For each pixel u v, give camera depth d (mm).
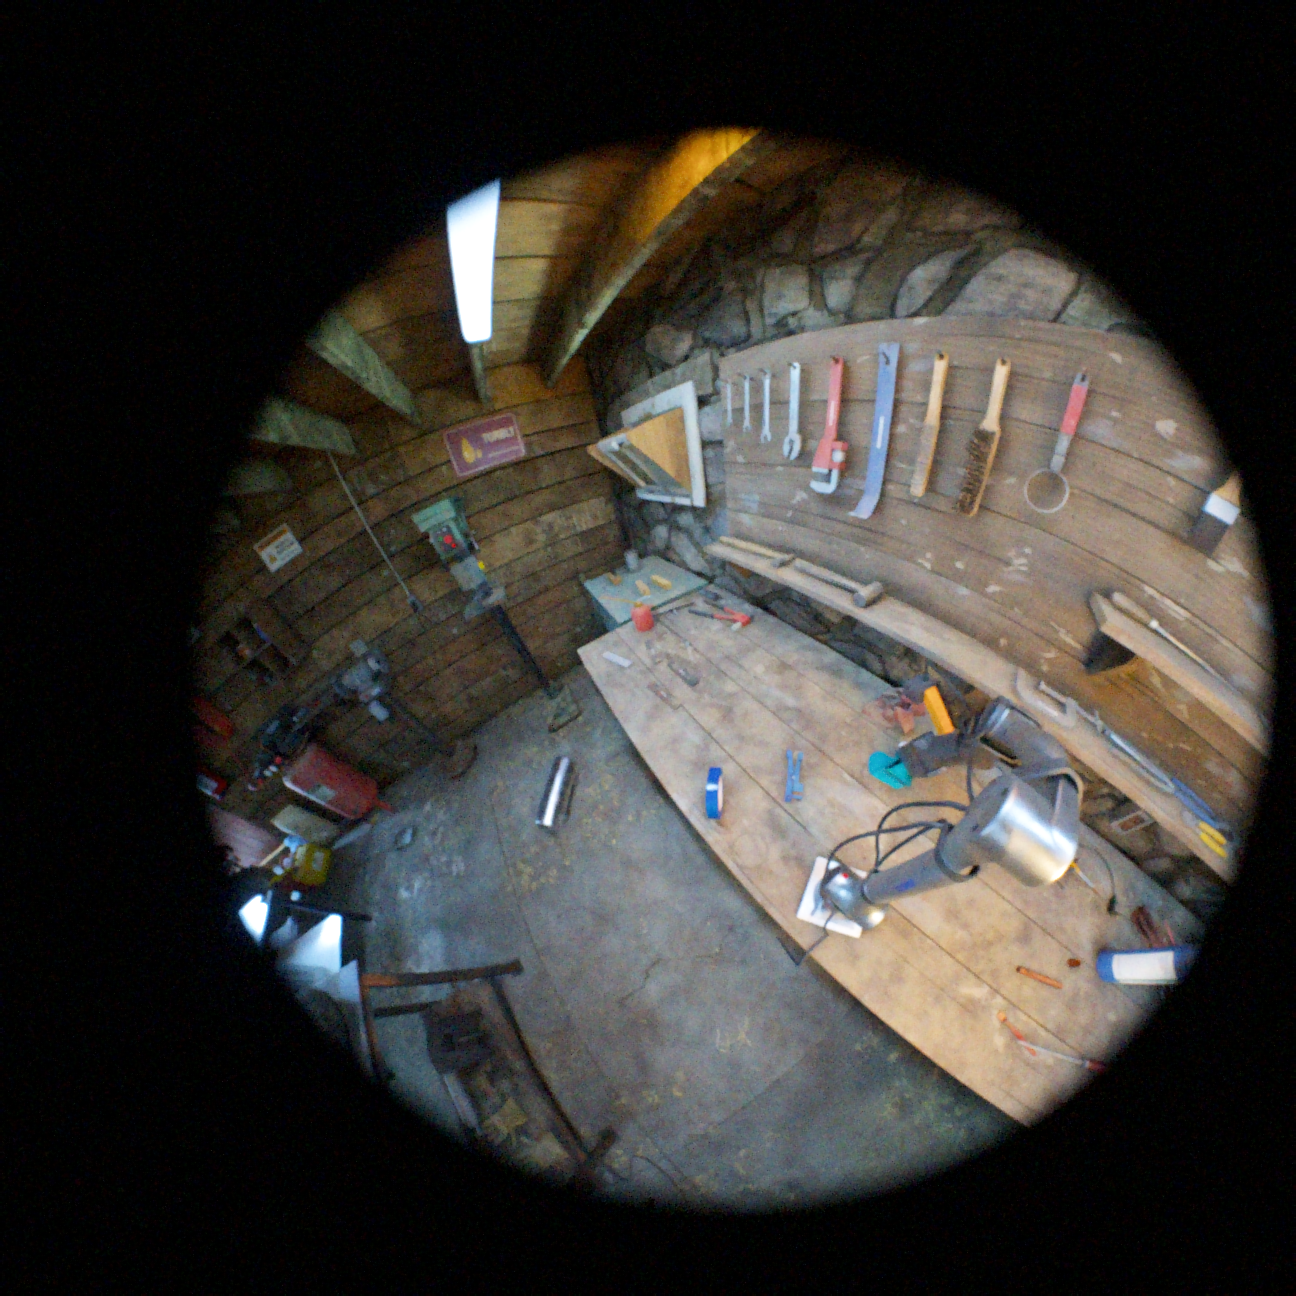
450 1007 456
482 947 806
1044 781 144
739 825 577
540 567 1696
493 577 1492
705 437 869
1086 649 330
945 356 253
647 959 893
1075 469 223
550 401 1114
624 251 261
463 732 1799
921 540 533
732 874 1184
